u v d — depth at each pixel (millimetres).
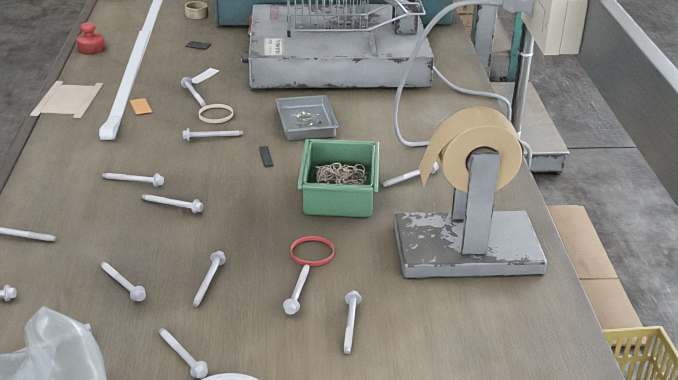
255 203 1144
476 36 1726
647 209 2590
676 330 2139
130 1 1750
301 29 1454
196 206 1110
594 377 887
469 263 1010
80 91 1404
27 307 962
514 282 1015
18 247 1054
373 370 890
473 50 1576
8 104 3078
